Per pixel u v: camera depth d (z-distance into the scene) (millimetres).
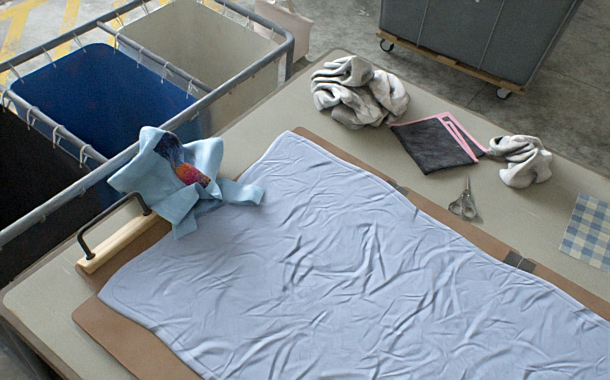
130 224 973
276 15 2666
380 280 939
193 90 1375
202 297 897
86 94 1512
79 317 864
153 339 847
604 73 2869
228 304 892
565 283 962
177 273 924
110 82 1535
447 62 2647
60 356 830
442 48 2618
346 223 1016
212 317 875
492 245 1005
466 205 1076
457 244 999
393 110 1184
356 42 2926
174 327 860
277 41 2715
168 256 944
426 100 1281
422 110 1257
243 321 874
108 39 2796
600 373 859
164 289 903
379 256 972
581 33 3105
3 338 1435
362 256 970
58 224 1126
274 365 830
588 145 2502
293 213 1023
